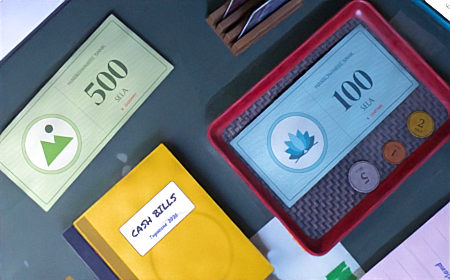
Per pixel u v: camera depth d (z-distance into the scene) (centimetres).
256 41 81.1
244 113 79.2
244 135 78.6
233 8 78.7
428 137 78.9
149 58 80.7
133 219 76.1
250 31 79.1
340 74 79.8
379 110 79.1
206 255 75.4
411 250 76.6
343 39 80.8
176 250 75.5
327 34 81.0
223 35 80.8
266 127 78.7
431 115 79.4
